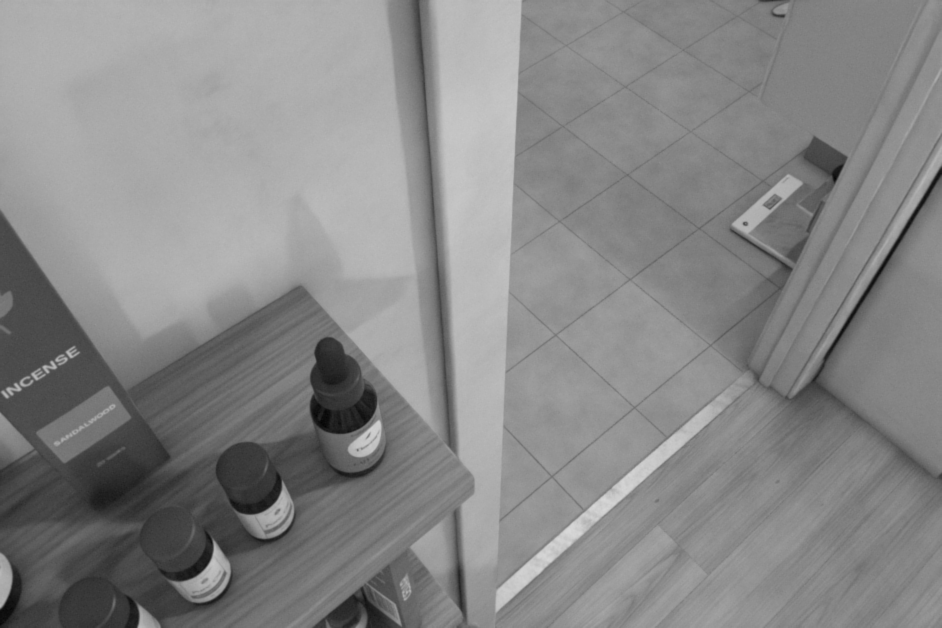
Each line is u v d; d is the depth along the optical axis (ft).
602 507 6.559
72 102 1.112
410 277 1.941
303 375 1.554
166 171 1.286
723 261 7.996
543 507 6.573
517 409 7.082
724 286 7.821
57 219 1.212
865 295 6.513
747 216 8.219
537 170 8.742
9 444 1.431
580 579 6.247
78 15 1.043
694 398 7.129
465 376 2.394
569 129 9.096
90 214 1.244
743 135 8.995
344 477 1.433
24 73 1.044
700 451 6.842
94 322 1.385
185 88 1.215
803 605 6.124
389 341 2.066
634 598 6.164
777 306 6.593
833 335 6.423
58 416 1.208
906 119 4.772
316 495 1.415
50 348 1.119
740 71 9.604
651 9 10.304
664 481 6.692
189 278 1.465
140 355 1.507
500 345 2.420
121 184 1.247
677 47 9.873
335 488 1.422
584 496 6.623
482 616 4.509
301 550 1.361
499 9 1.490
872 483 6.668
